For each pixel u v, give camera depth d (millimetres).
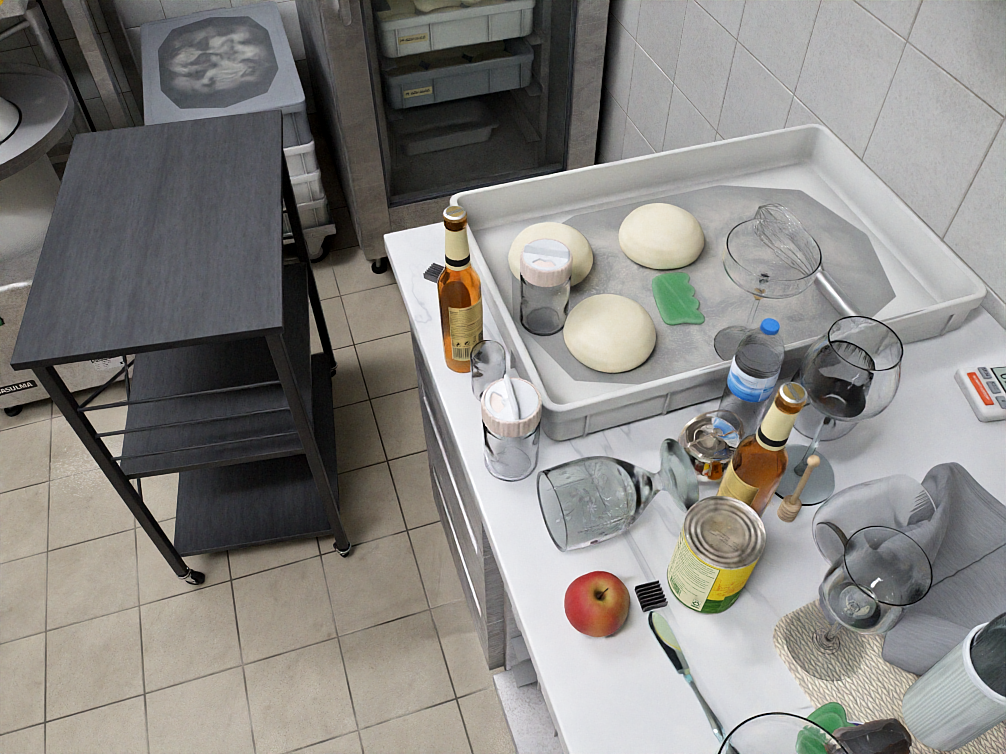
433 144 2405
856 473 893
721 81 1587
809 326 1022
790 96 1387
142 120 2600
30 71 1825
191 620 1714
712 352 993
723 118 1616
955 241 1109
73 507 1890
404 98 2042
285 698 1610
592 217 1158
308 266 1827
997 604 769
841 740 659
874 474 892
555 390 954
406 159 2409
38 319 1196
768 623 781
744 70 1500
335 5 1678
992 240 1045
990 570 789
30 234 1792
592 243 1122
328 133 2409
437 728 1575
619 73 2033
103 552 1816
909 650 729
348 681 1635
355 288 2367
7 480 1937
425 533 1853
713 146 1176
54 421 2053
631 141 2068
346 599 1749
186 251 1293
